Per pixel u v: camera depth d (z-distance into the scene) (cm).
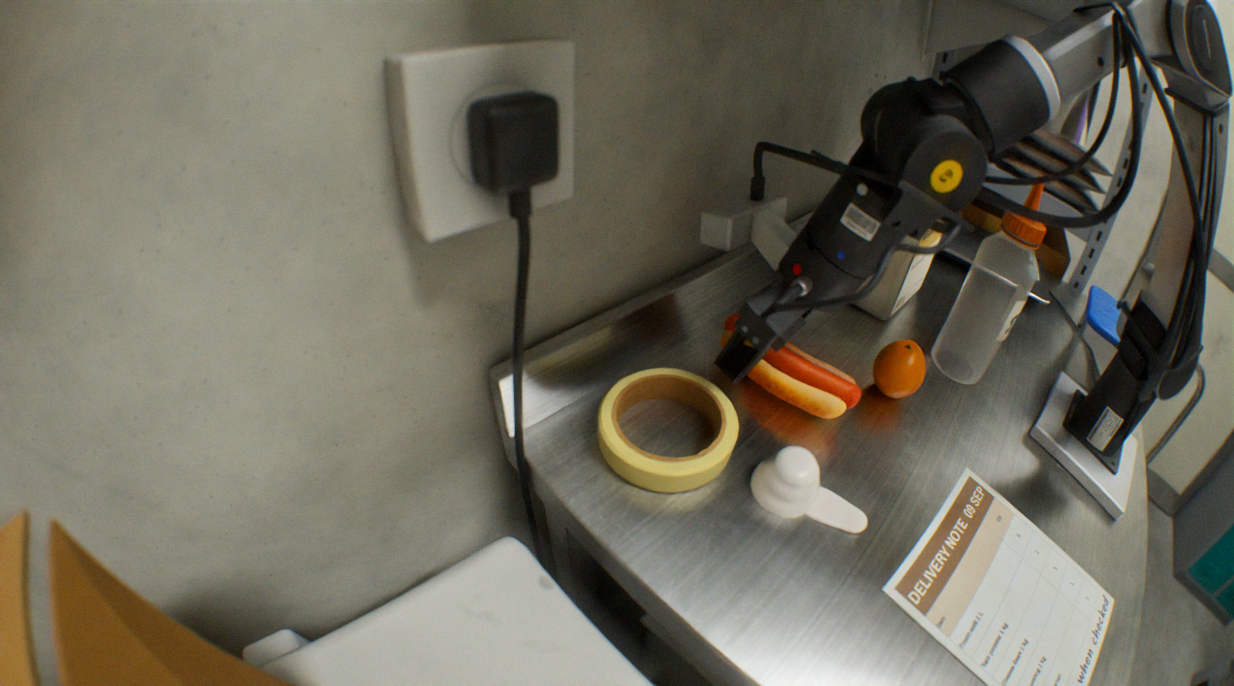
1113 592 16.6
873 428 33.3
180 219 12.9
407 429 27.7
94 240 9.7
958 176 19.8
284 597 25.1
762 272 47.0
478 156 17.6
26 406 7.5
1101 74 13.5
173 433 15.6
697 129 33.0
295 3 12.3
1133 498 23.0
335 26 14.1
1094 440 26.9
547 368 30.6
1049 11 34.1
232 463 18.9
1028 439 31.2
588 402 34.8
